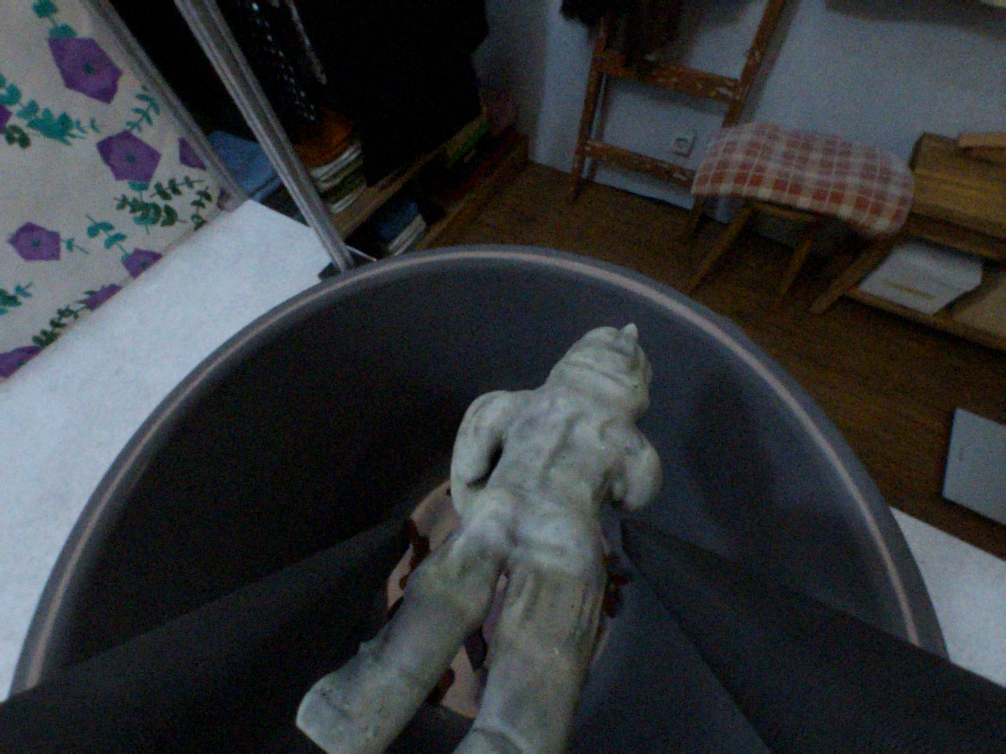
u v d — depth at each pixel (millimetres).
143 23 873
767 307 1412
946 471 1098
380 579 73
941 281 1120
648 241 1594
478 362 307
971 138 998
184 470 207
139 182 542
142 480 189
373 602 358
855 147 1042
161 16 823
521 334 278
